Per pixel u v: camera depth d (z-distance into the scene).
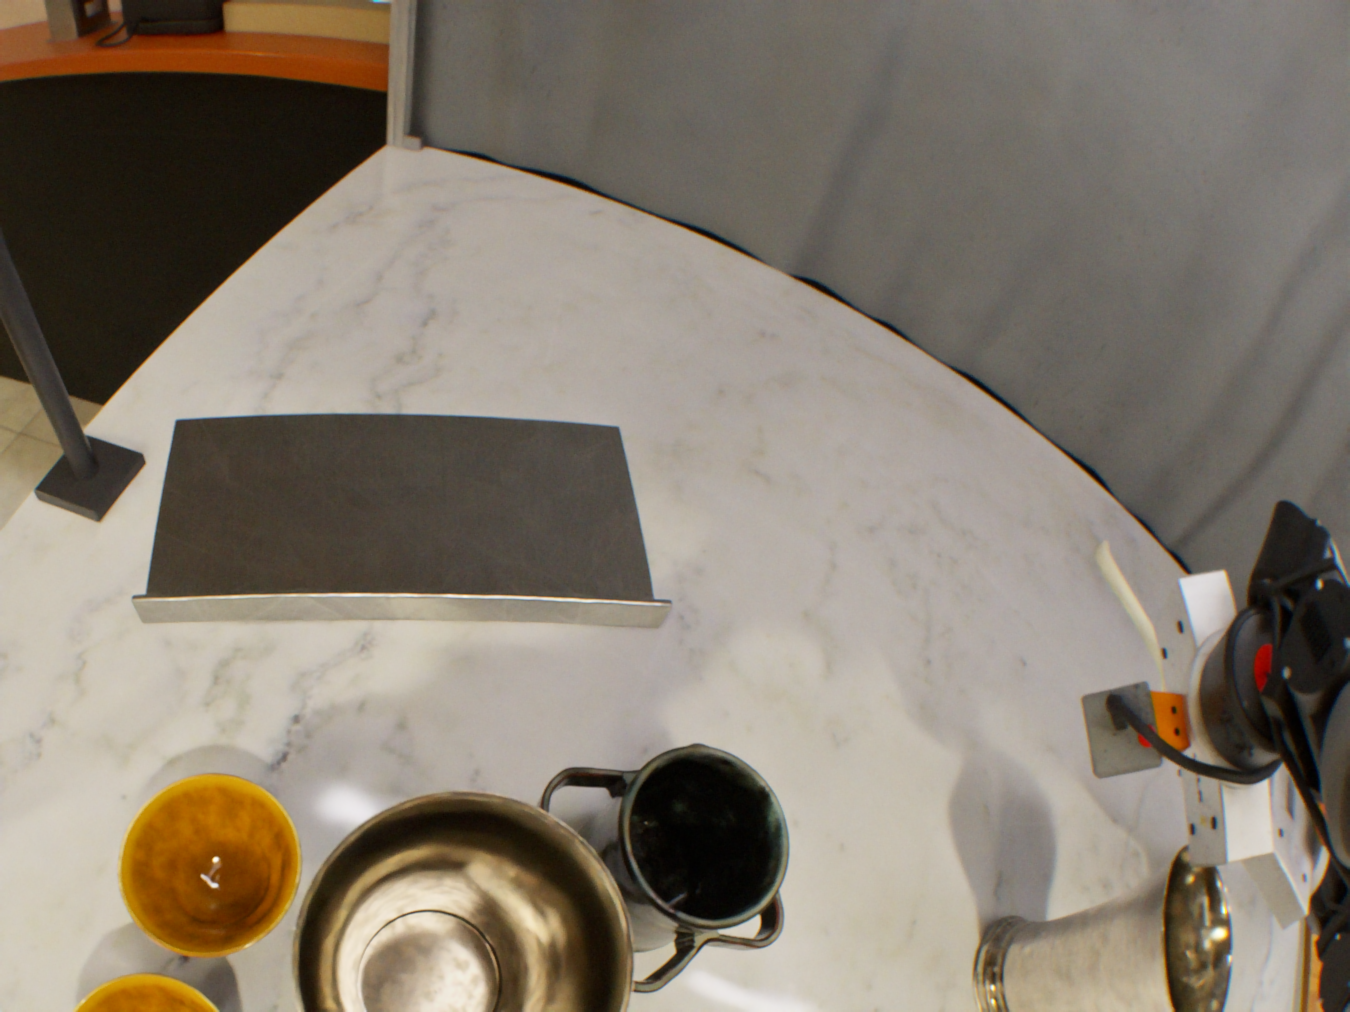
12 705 0.437
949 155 0.364
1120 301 0.349
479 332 0.538
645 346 0.542
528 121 0.573
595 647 0.455
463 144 0.630
